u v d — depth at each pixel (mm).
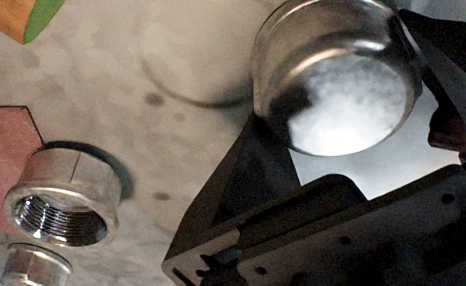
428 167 194
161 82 161
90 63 156
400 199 59
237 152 127
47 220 207
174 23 140
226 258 98
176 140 188
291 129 133
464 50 77
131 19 140
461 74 77
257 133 140
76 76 161
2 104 175
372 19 117
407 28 126
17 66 158
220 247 96
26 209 193
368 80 115
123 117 178
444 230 61
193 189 219
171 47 148
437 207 59
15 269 270
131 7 136
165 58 152
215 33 143
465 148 133
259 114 134
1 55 153
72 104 174
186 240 101
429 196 58
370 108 123
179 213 239
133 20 140
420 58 145
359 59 110
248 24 139
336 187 76
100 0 135
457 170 55
